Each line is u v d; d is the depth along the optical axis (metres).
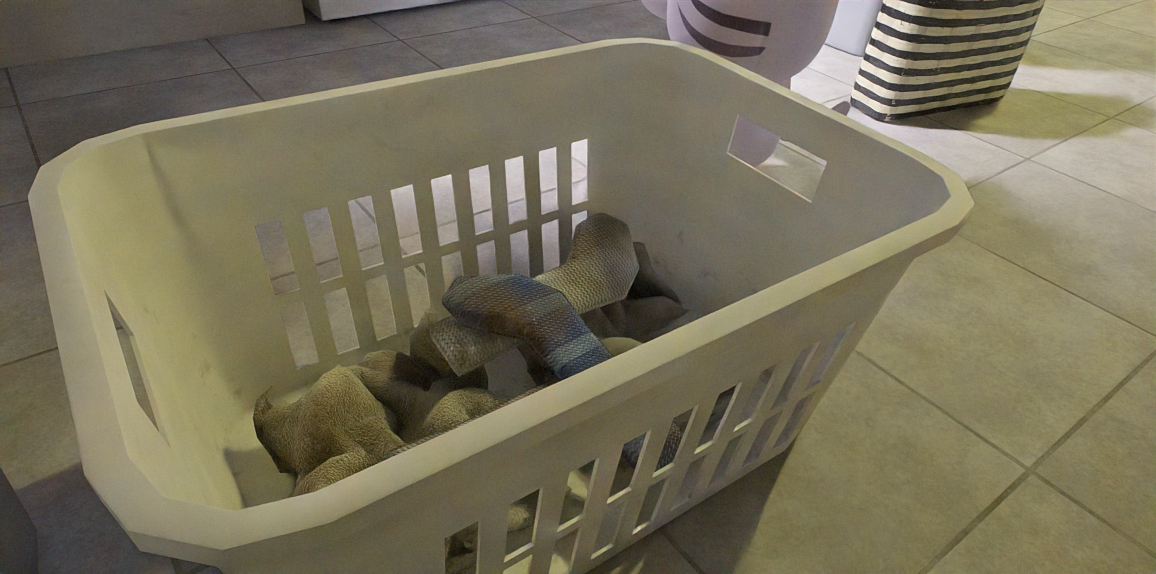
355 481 0.288
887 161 0.568
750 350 0.449
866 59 1.252
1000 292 0.882
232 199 0.566
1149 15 1.930
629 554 0.570
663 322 0.715
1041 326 0.833
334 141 0.592
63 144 1.033
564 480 0.413
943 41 1.181
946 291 0.877
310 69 1.302
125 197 0.514
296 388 0.680
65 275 0.379
